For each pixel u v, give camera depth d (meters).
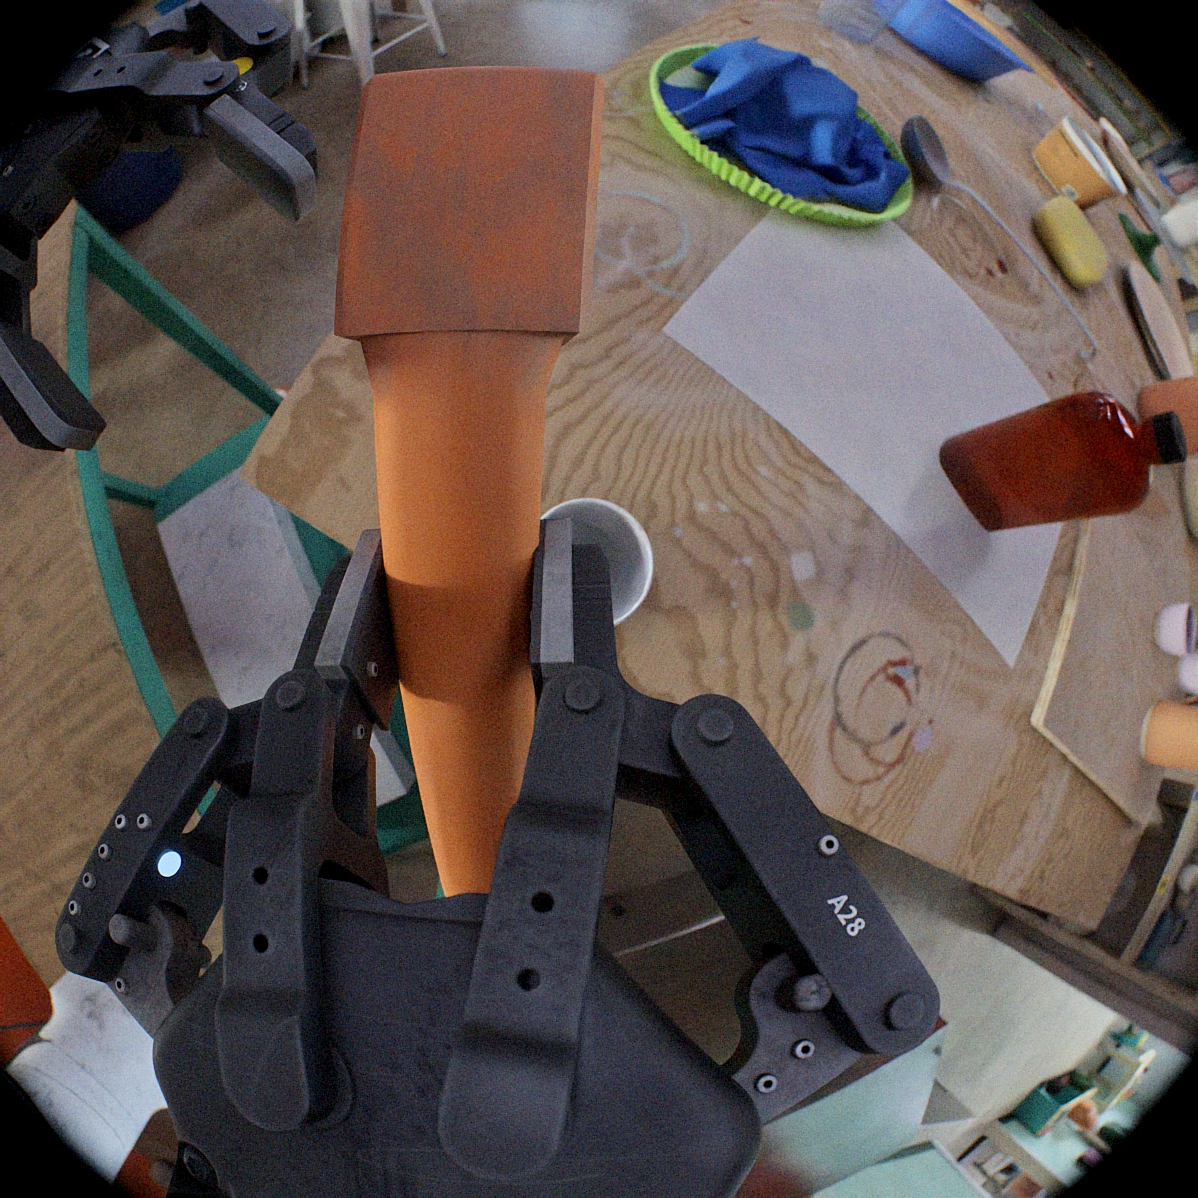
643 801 0.082
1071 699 0.374
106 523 0.298
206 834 0.075
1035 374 0.389
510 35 1.193
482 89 0.059
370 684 0.089
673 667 0.329
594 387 0.322
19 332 0.053
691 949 0.906
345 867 0.065
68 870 0.247
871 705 0.351
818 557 0.344
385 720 0.095
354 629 0.085
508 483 0.089
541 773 0.067
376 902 0.056
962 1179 1.069
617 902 1.144
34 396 0.054
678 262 0.330
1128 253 0.480
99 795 0.258
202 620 0.876
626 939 0.987
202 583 0.876
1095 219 0.458
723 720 0.070
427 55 1.150
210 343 0.630
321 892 0.056
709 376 0.333
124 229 0.982
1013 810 0.381
